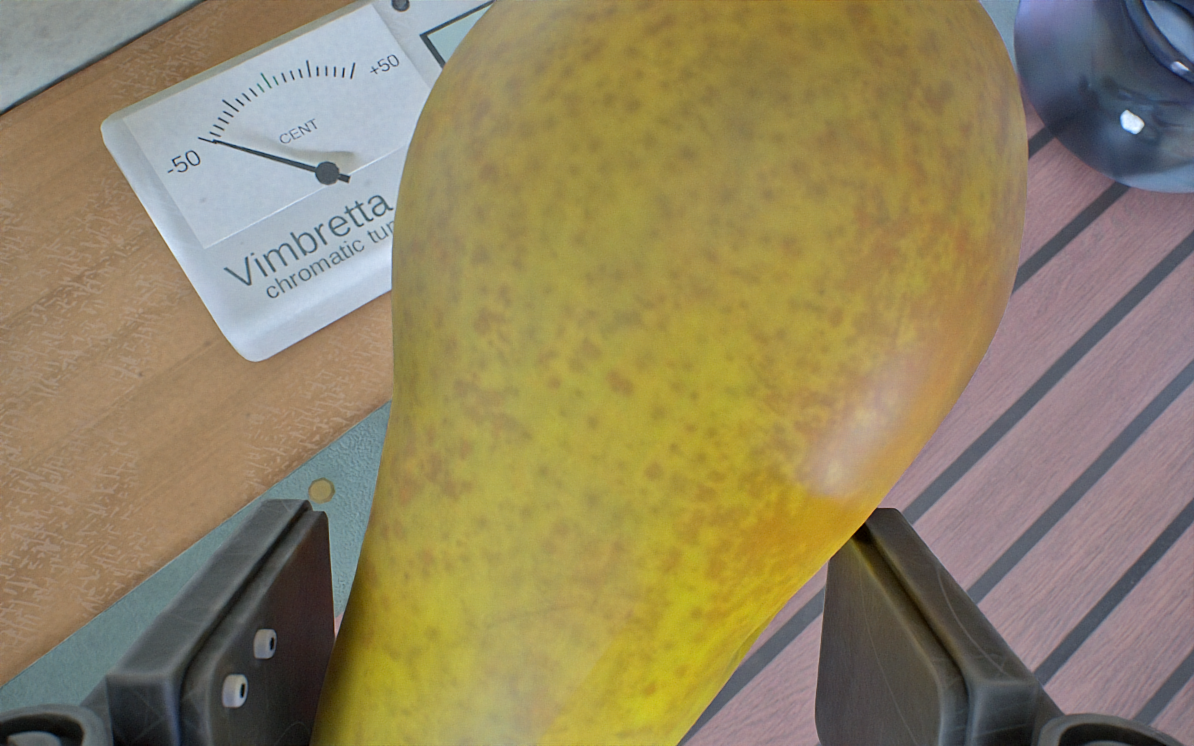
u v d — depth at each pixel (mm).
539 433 84
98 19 292
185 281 287
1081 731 75
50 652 254
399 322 96
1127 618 301
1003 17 355
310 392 284
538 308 83
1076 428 315
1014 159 91
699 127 79
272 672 93
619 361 81
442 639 88
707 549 86
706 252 79
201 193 264
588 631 86
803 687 280
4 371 273
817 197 79
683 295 80
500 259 84
